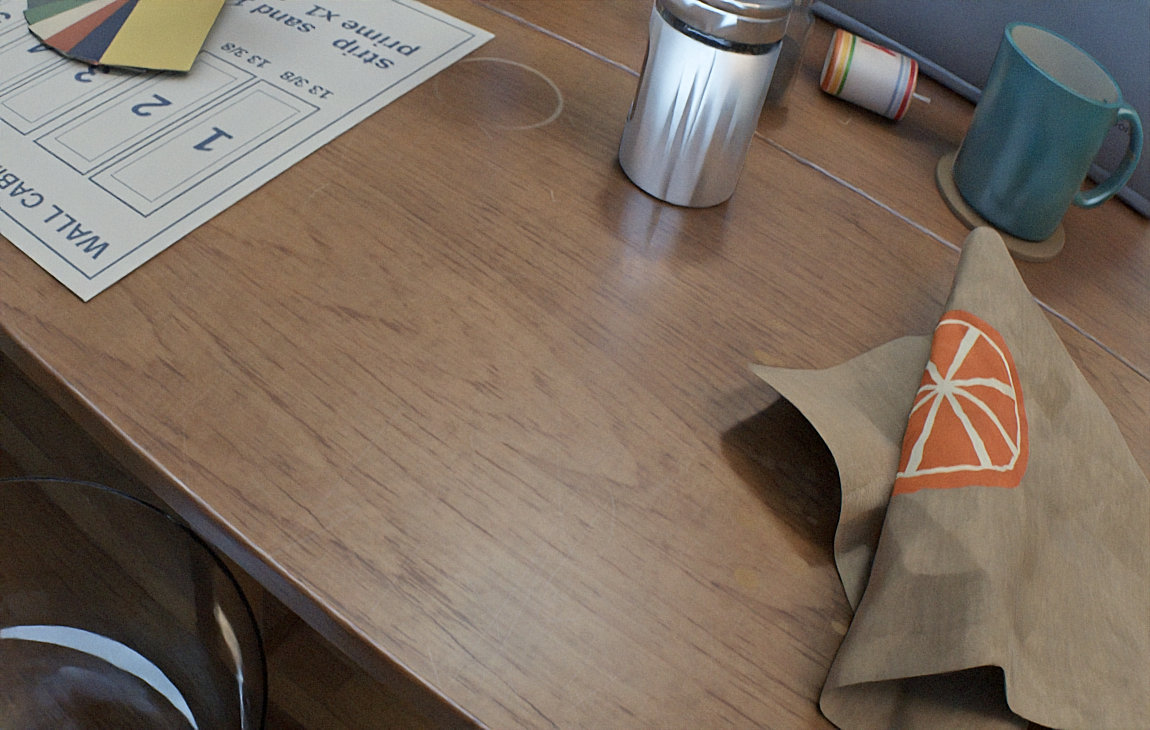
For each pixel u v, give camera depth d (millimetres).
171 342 372
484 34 548
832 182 459
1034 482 276
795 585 291
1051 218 407
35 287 393
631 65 533
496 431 343
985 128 419
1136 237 439
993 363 303
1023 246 419
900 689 251
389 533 312
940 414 289
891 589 253
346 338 376
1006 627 219
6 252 408
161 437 339
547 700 267
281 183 444
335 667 1031
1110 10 402
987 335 314
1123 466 294
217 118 479
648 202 441
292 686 1013
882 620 248
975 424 279
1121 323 383
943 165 470
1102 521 281
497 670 275
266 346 372
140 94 495
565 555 305
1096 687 219
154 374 361
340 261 407
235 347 371
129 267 400
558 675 273
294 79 506
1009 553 239
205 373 361
